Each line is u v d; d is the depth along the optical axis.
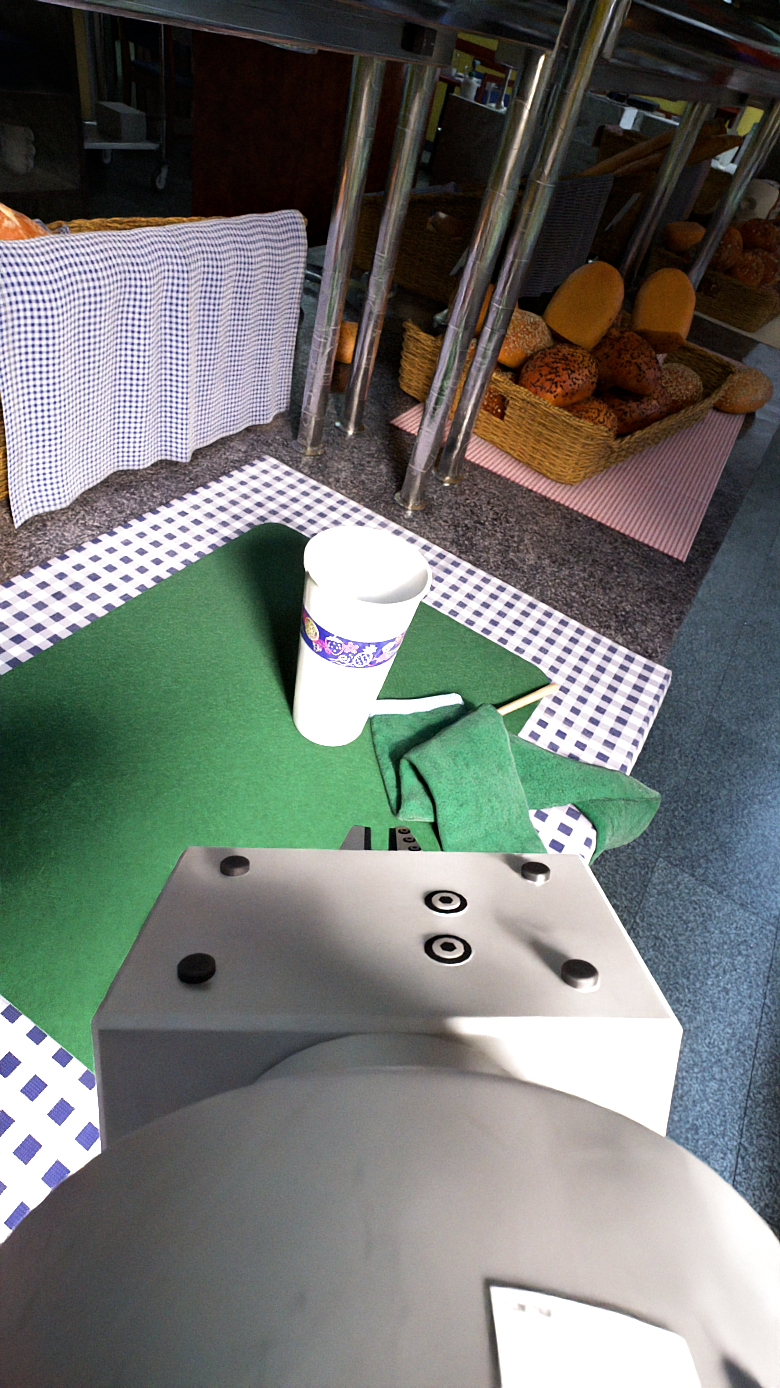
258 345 0.859
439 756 0.554
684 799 1.855
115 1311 0.054
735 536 2.988
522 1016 0.108
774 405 1.515
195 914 0.131
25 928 0.437
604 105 3.269
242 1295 0.051
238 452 0.886
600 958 0.123
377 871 0.149
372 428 1.013
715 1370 0.051
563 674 0.727
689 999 1.463
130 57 4.723
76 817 0.495
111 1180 0.066
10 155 2.207
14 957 0.424
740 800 1.900
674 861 1.705
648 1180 0.065
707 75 0.939
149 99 5.238
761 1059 1.409
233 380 0.851
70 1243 0.062
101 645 0.610
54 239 0.591
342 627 0.484
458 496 0.933
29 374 0.615
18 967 0.421
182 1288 0.053
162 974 0.114
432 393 0.785
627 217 2.028
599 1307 0.052
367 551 0.536
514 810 0.568
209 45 2.892
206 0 0.371
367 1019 0.107
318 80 2.937
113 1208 0.063
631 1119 0.072
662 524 1.009
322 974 0.116
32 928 0.438
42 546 0.685
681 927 1.580
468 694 0.671
